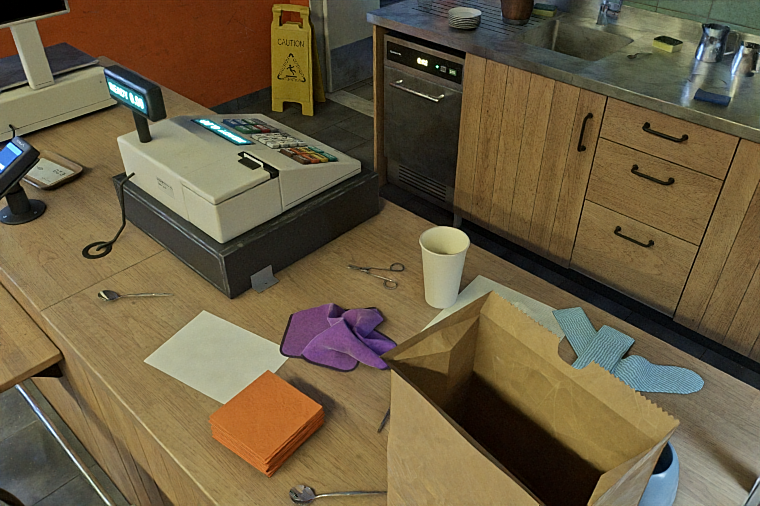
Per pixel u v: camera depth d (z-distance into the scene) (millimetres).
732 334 2208
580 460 695
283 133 1398
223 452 930
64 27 3061
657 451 589
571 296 1212
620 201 2285
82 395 1461
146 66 3458
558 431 705
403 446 722
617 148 2200
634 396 611
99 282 1240
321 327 1137
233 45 3811
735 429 966
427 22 2604
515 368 724
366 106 4072
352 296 1209
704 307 2238
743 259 2061
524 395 729
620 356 1075
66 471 1940
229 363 1070
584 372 647
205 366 1064
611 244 2394
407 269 1276
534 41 2609
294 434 914
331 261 1296
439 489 687
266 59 4036
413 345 678
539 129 2390
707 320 2252
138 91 1167
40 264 1283
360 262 1293
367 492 872
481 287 1231
